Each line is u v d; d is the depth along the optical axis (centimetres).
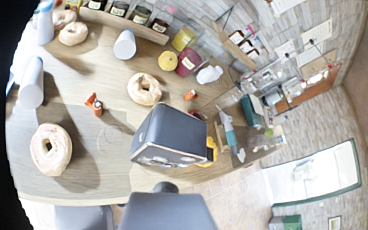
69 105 13.3
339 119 160.1
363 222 72.0
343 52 76.5
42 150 5.9
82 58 16.5
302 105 213.3
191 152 15.2
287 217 189.4
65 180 9.1
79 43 15.6
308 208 172.2
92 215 34.1
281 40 66.5
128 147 21.4
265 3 41.6
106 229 35.8
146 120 15.7
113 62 23.7
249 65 57.5
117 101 22.5
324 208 149.3
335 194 142.2
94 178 13.9
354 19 35.8
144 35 33.3
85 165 13.4
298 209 186.0
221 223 124.9
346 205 117.8
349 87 132.7
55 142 8.5
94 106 15.6
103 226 35.5
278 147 98.4
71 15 10.2
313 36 61.2
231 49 45.8
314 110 196.2
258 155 63.0
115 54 22.7
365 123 108.6
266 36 63.0
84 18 15.5
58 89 11.3
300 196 489.9
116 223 54.8
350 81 121.3
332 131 168.4
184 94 39.9
